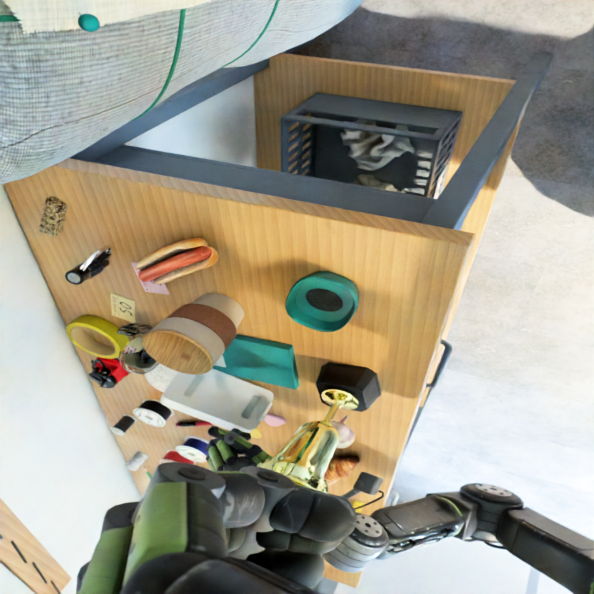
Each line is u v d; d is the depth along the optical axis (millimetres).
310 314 726
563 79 1243
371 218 621
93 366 1031
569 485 2320
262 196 656
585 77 1225
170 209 693
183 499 106
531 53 1227
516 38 1217
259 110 1290
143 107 418
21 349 938
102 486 1349
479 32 1233
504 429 2202
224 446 767
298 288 695
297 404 918
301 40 581
